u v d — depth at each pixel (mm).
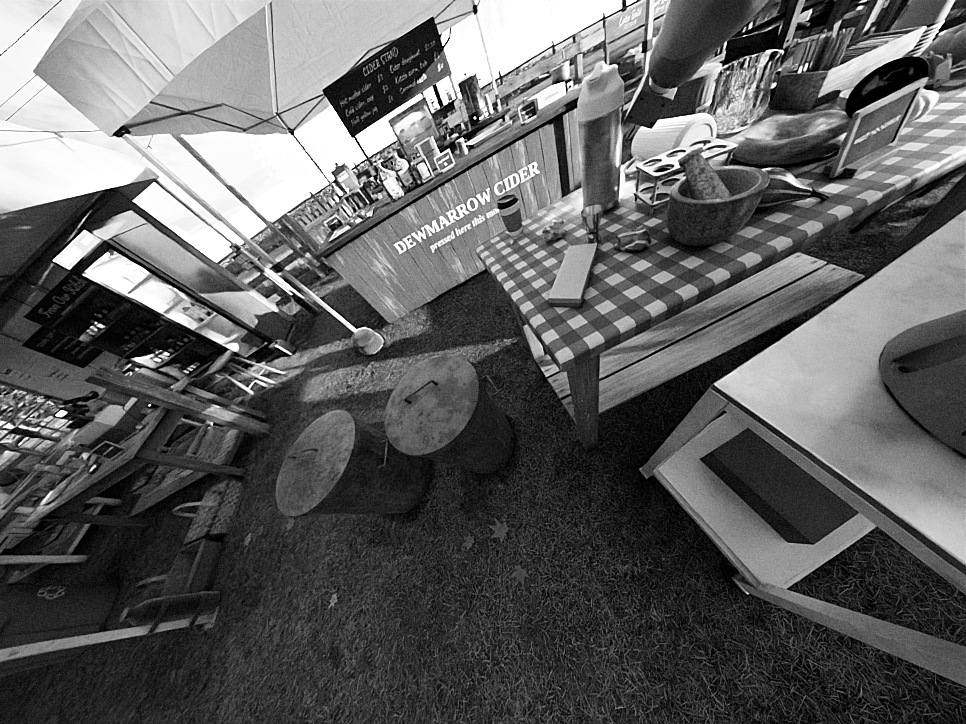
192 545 1504
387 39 2657
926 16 464
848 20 1900
